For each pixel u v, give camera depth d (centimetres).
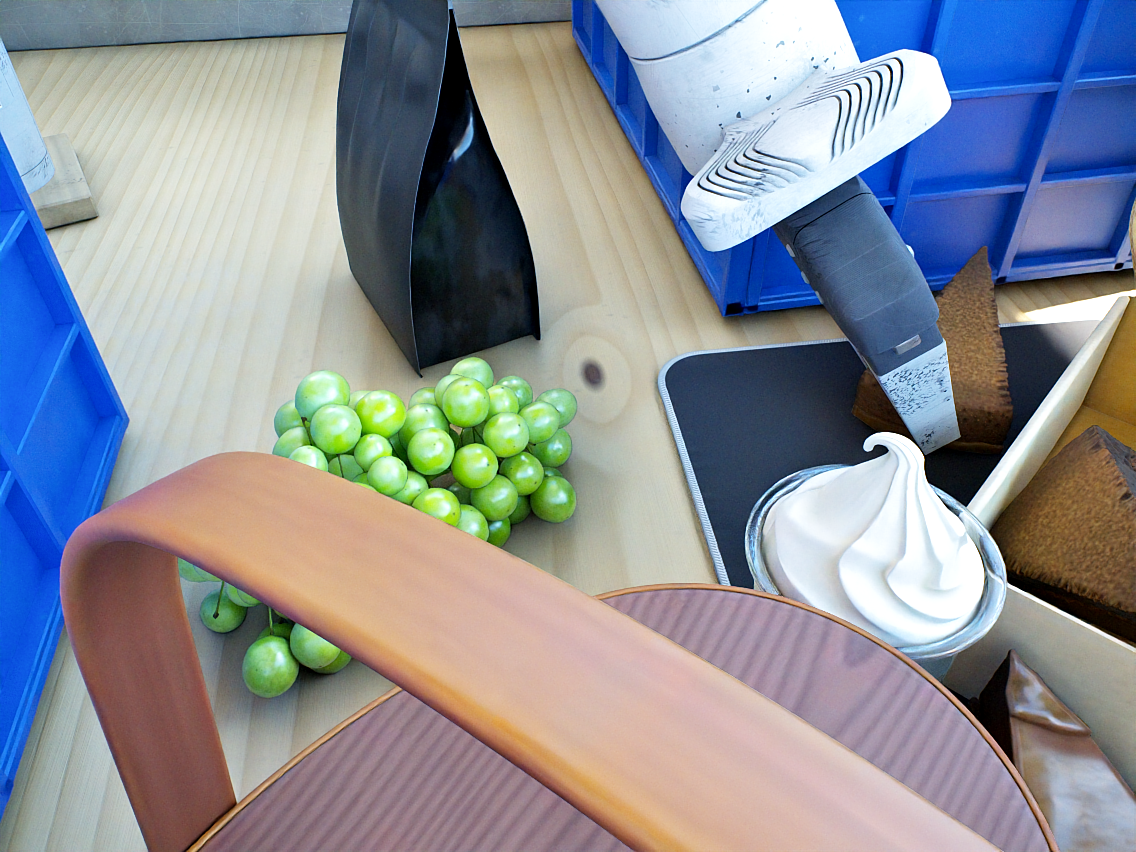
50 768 33.0
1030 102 48.3
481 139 43.6
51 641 35.4
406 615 9.2
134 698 16.7
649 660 8.8
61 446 40.5
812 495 27.4
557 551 40.5
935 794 19.9
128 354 52.0
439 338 49.5
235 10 90.5
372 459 35.1
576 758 7.9
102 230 62.9
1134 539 30.3
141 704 16.9
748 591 24.2
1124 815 26.3
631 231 62.0
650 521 41.8
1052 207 53.1
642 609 23.9
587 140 73.1
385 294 48.6
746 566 39.3
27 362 38.2
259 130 75.4
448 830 19.6
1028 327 52.4
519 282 49.9
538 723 8.1
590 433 46.4
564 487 39.9
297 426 37.3
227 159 71.2
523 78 83.5
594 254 59.7
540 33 92.8
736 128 31.5
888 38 44.5
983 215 52.6
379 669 8.9
